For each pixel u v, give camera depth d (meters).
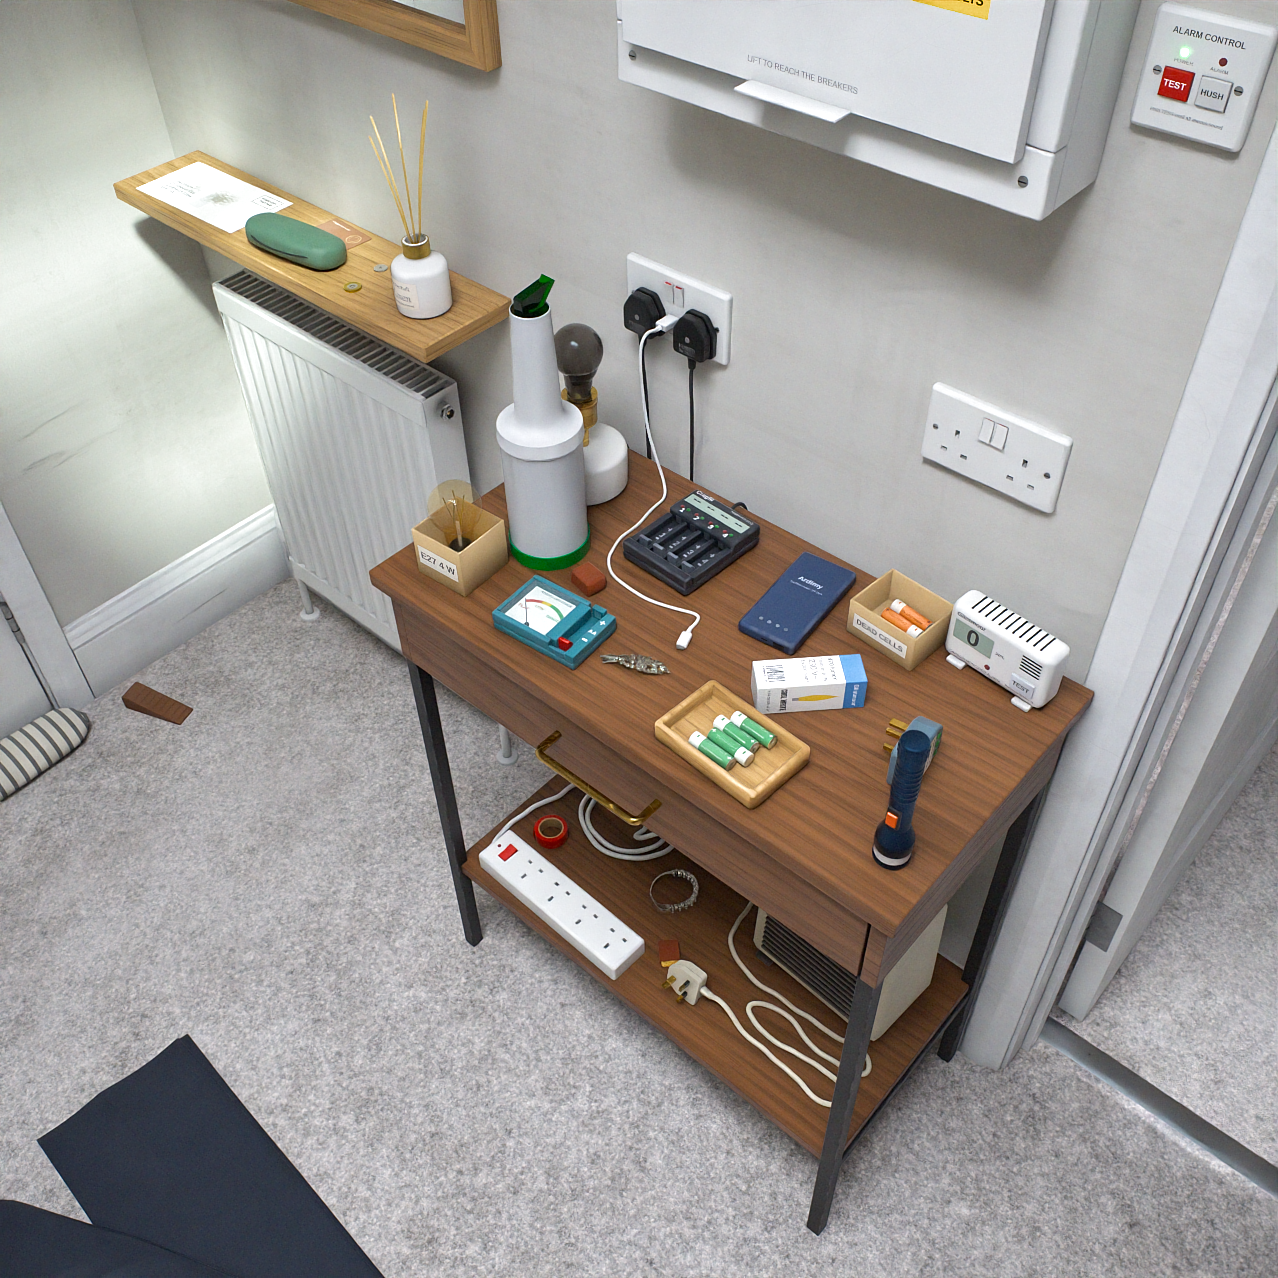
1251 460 1.041
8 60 1.733
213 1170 1.717
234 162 1.871
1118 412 1.102
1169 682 1.270
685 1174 1.710
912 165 0.999
